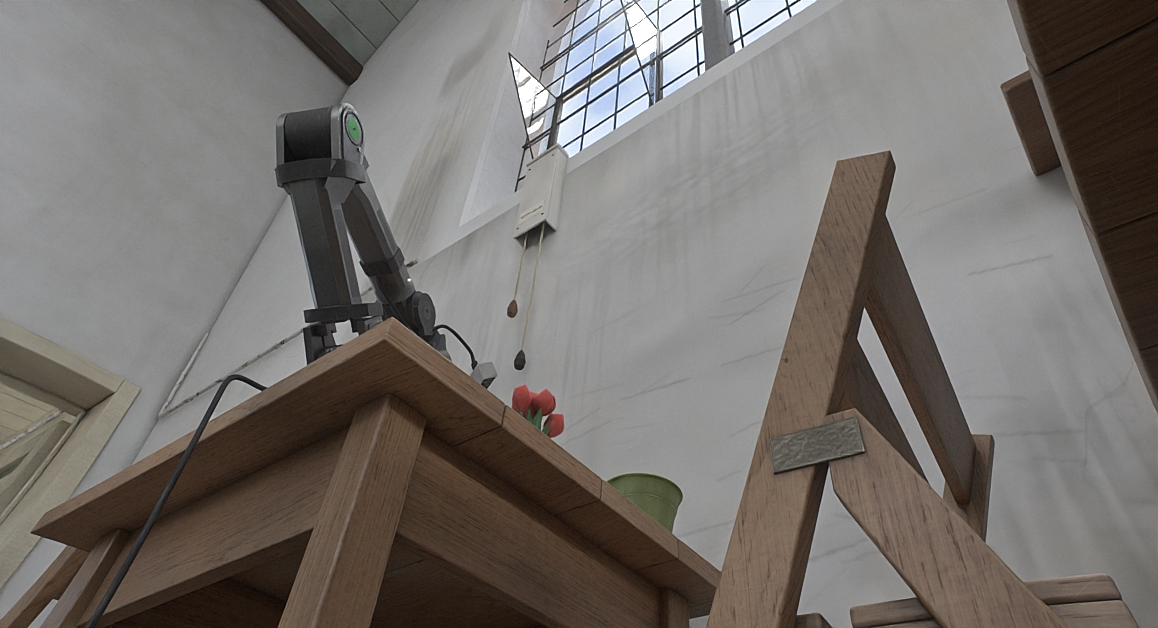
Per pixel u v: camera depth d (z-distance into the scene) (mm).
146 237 3553
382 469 632
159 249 3582
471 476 738
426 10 5090
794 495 412
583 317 1657
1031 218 1077
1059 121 533
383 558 599
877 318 575
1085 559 791
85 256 3294
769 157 1571
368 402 687
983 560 341
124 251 3440
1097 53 499
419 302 1038
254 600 1013
